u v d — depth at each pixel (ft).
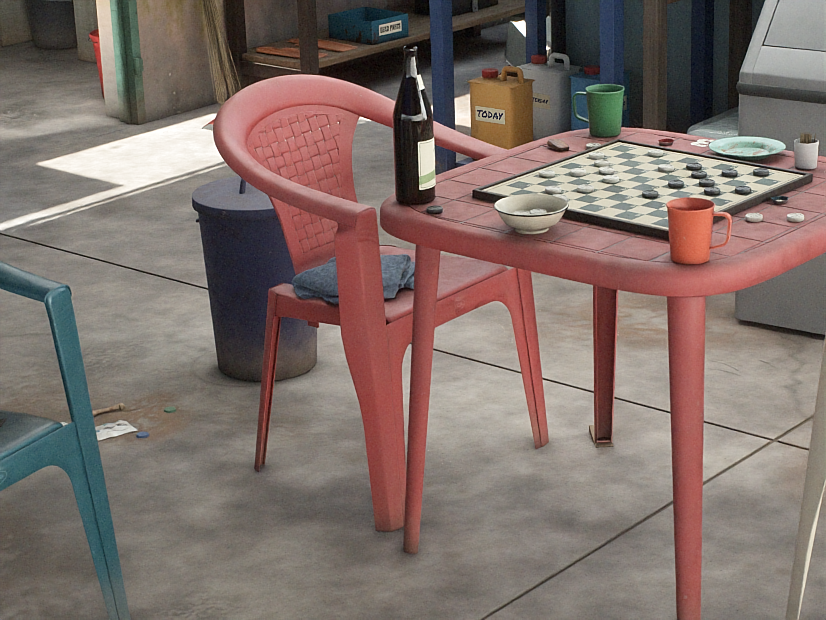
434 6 19.794
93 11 27.046
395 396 13.090
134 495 13.870
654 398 15.216
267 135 13.793
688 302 11.009
